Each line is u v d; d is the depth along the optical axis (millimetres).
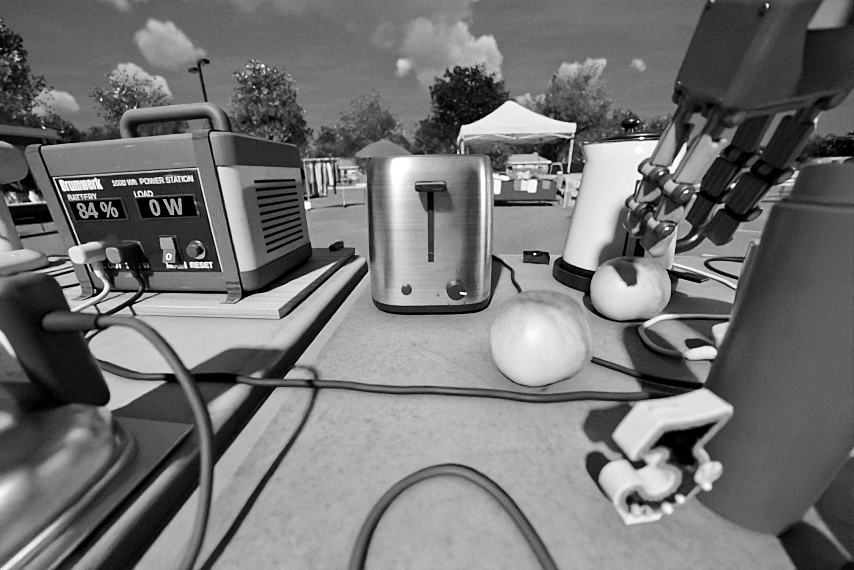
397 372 272
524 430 204
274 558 135
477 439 199
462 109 30746
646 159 235
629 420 128
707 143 185
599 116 27318
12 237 646
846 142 37033
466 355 294
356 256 677
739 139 223
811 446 115
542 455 185
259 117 30054
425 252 348
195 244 389
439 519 151
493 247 3955
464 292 351
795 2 129
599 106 26307
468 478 169
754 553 129
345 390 250
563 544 138
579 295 430
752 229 4935
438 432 206
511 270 535
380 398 240
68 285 516
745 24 146
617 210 397
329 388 250
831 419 110
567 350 214
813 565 123
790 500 125
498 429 206
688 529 140
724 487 140
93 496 152
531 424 209
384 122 29614
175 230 387
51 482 138
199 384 259
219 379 261
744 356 128
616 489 132
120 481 164
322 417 221
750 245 261
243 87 30069
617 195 394
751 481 131
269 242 439
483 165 328
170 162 356
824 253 101
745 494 134
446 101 31001
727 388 136
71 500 144
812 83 155
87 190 380
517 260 613
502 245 4056
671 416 119
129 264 397
